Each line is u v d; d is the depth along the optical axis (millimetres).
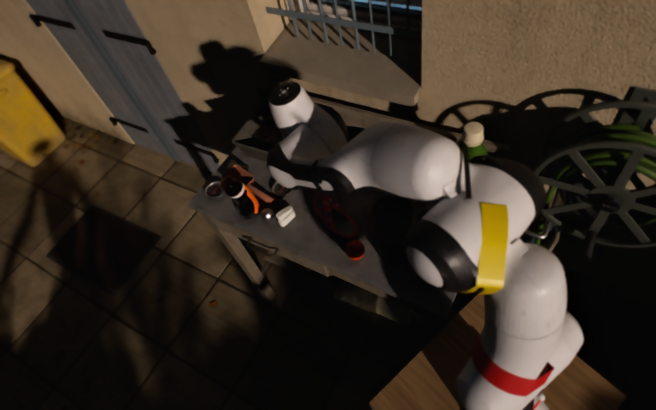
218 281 2224
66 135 3161
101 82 2436
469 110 1268
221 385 1911
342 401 1792
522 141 1262
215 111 2033
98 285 2324
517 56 1062
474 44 1095
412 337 1899
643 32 880
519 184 569
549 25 965
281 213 1292
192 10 1540
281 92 847
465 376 723
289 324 2025
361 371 1849
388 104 1414
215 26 1547
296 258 1360
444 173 562
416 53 1369
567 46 981
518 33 1016
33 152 2944
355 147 664
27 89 2773
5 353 2174
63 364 2086
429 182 563
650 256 1364
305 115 830
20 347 2180
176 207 2571
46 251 2532
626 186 1201
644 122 952
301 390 1843
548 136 1108
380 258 1209
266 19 1479
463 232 534
